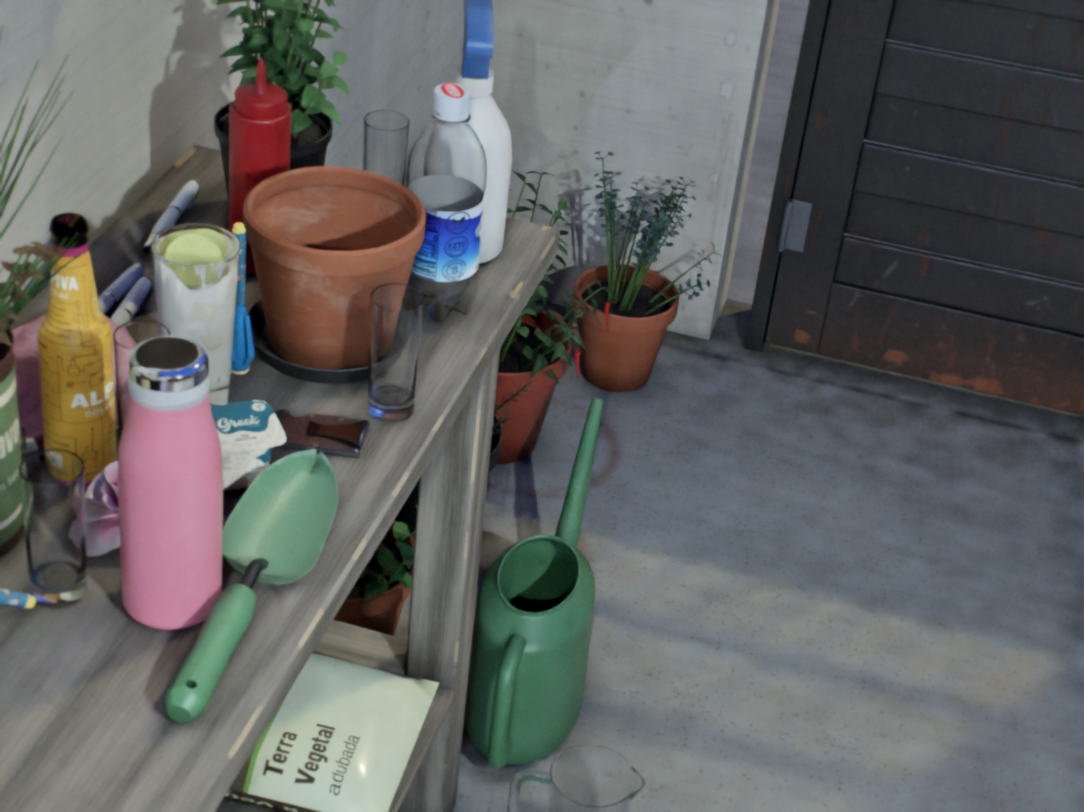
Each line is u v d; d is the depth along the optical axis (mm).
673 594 2781
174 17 1979
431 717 2188
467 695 2499
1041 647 2765
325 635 2284
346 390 1711
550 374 2887
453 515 2094
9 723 1347
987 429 3203
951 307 3197
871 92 3036
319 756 2029
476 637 2431
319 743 2041
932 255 3161
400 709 2110
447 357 1769
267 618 1457
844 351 3289
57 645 1414
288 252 1633
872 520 2970
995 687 2686
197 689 1351
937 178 3086
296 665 1437
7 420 1432
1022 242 3114
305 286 1654
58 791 1301
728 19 3038
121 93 1902
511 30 3152
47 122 1771
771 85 4220
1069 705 2671
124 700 1374
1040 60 2954
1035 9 2906
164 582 1405
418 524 2115
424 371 1747
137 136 1959
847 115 3066
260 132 1767
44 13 1721
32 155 1758
